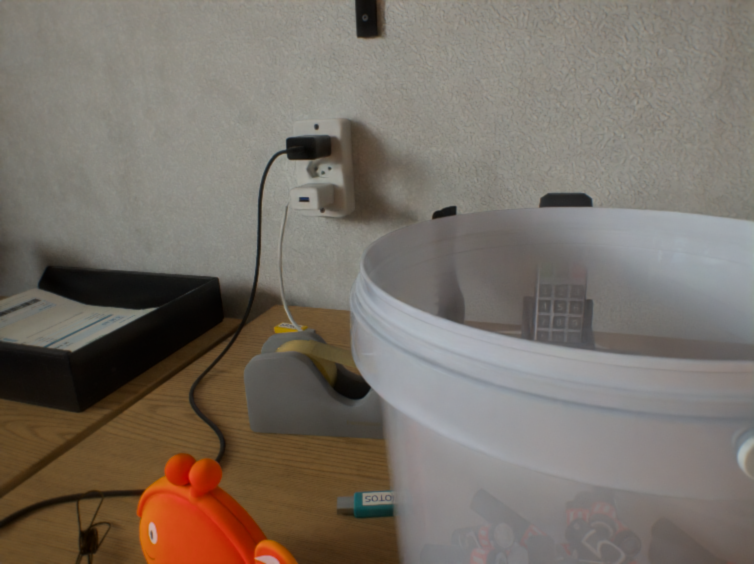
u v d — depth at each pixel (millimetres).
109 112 782
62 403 544
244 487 394
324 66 662
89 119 797
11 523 367
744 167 554
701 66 540
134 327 603
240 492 389
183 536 268
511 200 639
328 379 451
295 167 715
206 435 460
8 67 816
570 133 597
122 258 858
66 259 898
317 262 748
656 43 546
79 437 507
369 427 441
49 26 771
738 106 540
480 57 603
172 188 787
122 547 343
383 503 360
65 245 889
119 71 756
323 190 639
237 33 684
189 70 721
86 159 821
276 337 478
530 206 634
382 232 703
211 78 715
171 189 788
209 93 722
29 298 800
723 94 541
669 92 555
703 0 523
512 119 612
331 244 732
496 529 283
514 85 600
